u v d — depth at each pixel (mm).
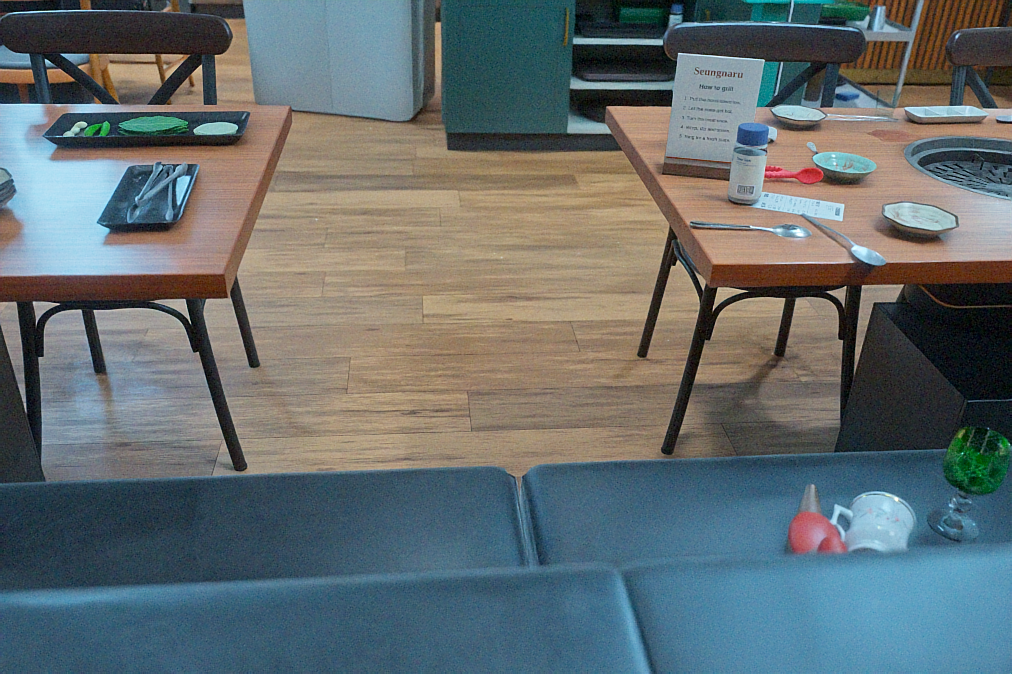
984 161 1928
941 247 1414
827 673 580
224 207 1451
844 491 1316
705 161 1659
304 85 4339
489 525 1229
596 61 4148
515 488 1330
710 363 2506
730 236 1422
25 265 1247
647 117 1975
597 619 616
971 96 5155
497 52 3737
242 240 1381
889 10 5079
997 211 1557
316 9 4145
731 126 1620
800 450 2171
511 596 633
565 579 650
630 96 4374
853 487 1325
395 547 1179
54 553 1151
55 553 1151
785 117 1923
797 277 1356
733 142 1634
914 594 646
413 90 4253
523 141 4022
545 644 595
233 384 2331
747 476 1339
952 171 1868
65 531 1187
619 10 3958
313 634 598
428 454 2107
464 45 3709
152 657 576
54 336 2507
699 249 1391
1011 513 1285
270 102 4420
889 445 1860
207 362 1918
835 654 594
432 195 3529
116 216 1389
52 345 2466
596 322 2687
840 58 2133
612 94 4359
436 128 4278
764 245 1396
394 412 2249
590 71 3996
